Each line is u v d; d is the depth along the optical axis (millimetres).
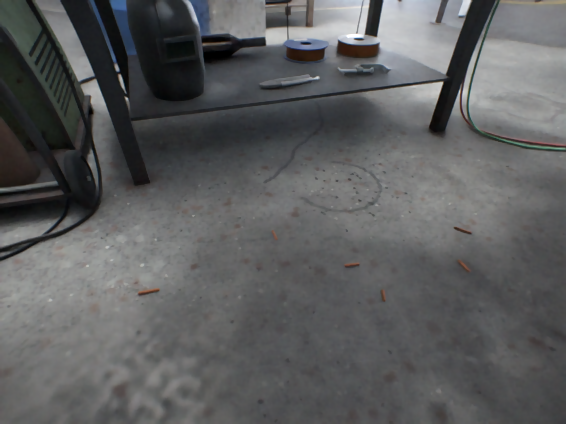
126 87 1523
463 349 711
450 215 1047
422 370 675
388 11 3628
